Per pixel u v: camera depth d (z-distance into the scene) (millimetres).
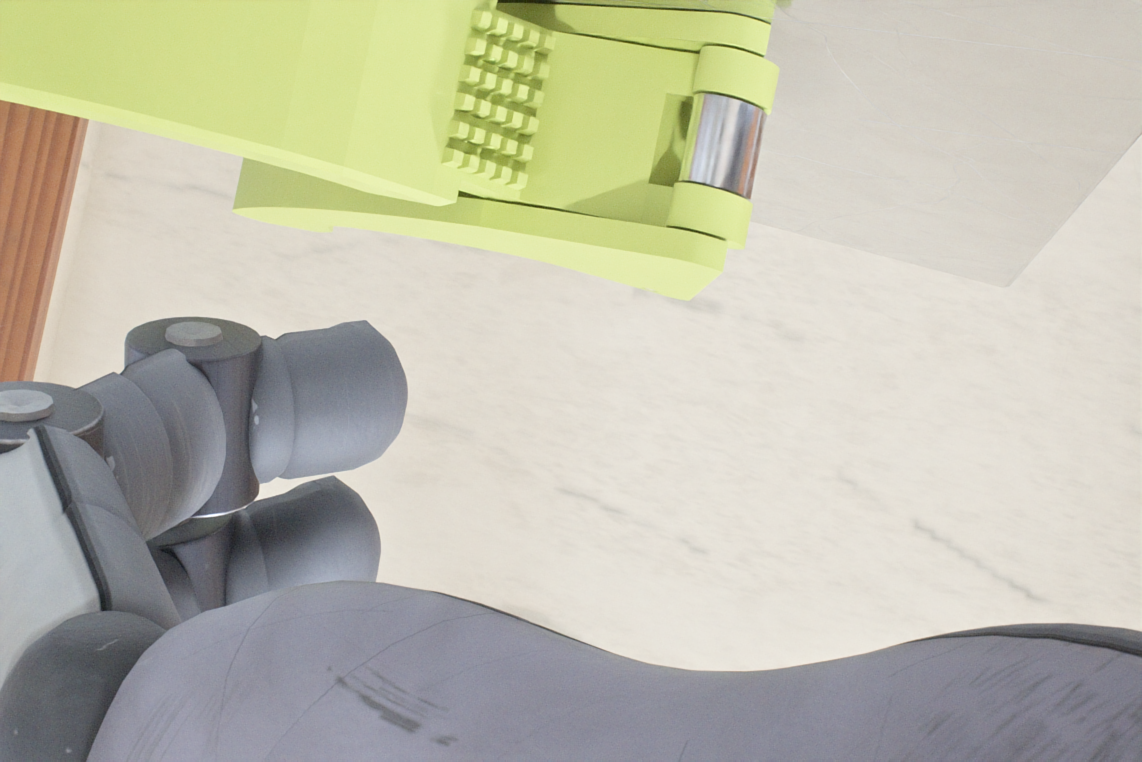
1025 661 101
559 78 359
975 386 1561
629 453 1589
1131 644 102
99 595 131
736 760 102
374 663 113
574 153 356
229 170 1647
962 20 303
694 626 1572
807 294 1582
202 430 173
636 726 106
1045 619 1540
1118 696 97
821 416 1573
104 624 128
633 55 353
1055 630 104
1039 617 1541
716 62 337
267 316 1633
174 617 134
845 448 1569
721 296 1590
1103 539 1540
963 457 1558
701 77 339
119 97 358
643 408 1591
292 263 1634
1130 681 98
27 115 1593
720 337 1588
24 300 1581
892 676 102
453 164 352
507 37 356
